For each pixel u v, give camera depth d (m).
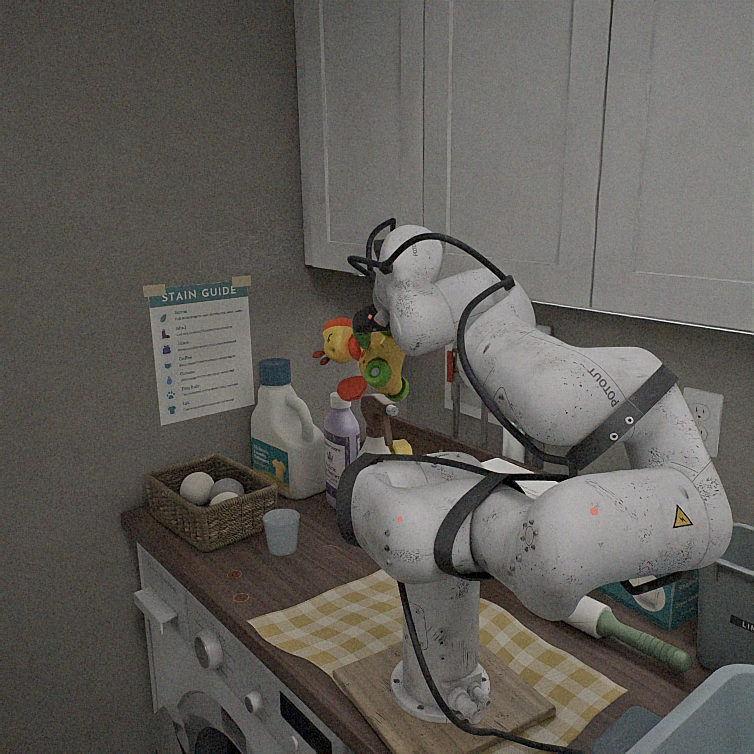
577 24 0.966
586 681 0.952
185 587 1.233
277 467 1.503
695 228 0.898
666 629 1.059
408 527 0.681
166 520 1.381
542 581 0.540
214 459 1.512
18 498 1.326
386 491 0.724
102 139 1.297
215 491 1.398
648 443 0.622
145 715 1.586
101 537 1.441
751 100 0.824
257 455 1.553
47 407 1.326
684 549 0.556
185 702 1.436
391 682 0.917
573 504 0.536
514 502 0.679
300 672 0.975
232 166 1.464
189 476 1.441
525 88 1.056
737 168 0.848
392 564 0.700
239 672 1.162
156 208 1.382
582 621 1.034
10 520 1.325
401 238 0.839
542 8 1.012
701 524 0.559
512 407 0.617
